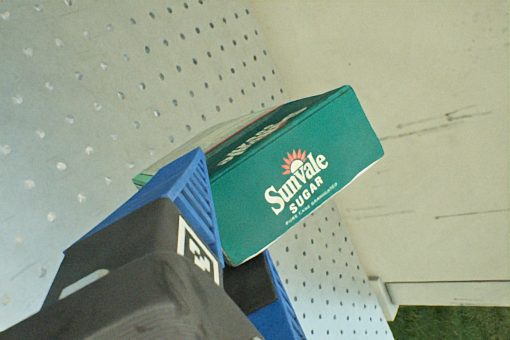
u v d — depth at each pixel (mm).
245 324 76
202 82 825
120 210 120
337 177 188
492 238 1098
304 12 1061
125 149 659
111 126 646
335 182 188
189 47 812
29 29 569
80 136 603
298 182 180
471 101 971
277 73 1047
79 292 70
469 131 1004
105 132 636
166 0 783
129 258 81
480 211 1081
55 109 580
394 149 1114
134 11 719
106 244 91
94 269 85
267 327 152
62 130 583
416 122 1054
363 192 1220
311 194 183
